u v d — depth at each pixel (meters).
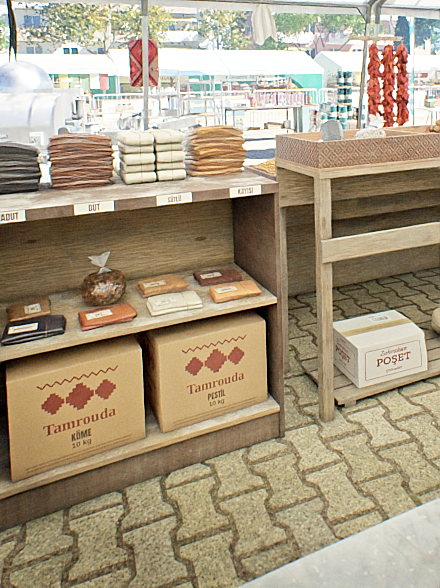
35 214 1.601
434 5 5.280
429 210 3.750
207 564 1.512
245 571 1.491
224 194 1.849
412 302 3.242
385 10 5.081
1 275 1.985
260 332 2.007
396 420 2.120
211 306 1.907
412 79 9.399
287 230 3.290
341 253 2.059
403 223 3.663
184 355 1.880
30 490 1.673
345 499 1.727
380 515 1.666
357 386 2.274
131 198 1.716
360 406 2.211
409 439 2.008
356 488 1.776
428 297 3.309
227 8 4.433
